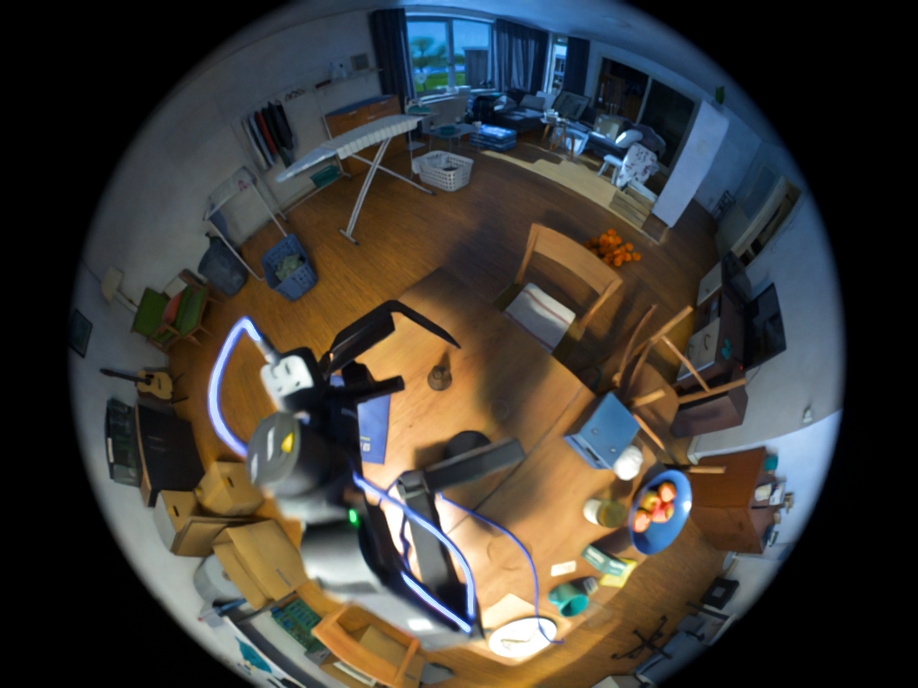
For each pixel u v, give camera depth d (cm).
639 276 170.8
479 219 195.0
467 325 71.7
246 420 134.0
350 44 89.4
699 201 250.4
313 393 17.5
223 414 135.1
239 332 12.4
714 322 104.2
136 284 88.7
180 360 156.2
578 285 166.3
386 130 120.6
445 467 29.5
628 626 60.1
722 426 77.0
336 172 223.0
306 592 86.3
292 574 77.9
